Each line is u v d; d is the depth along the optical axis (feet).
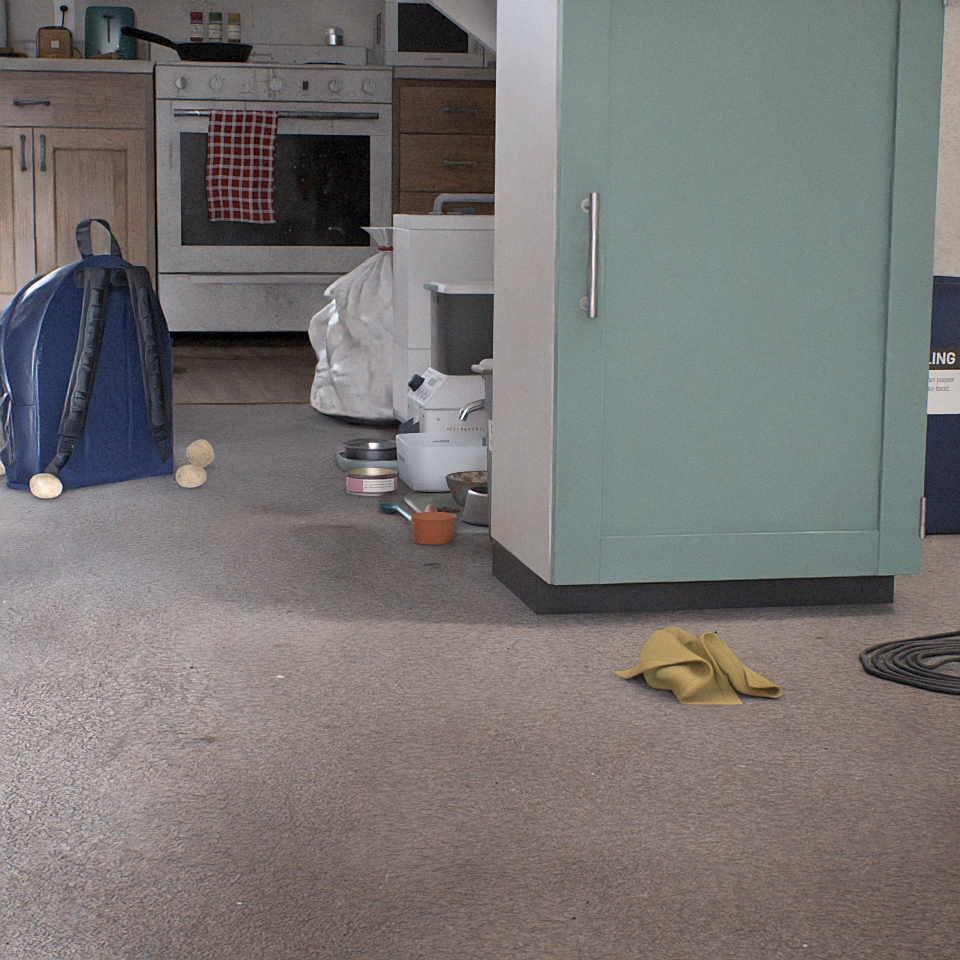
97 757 5.708
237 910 4.501
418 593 8.106
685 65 7.269
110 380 10.998
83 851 4.893
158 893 4.605
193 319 20.686
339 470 11.695
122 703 6.314
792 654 7.087
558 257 7.262
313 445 12.846
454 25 21.455
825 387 7.560
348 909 4.515
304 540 9.319
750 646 7.207
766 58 7.326
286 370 18.285
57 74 20.248
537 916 4.483
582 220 7.253
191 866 4.792
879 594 7.990
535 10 7.526
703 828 5.121
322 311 14.263
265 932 4.369
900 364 7.583
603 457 7.424
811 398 7.556
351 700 6.380
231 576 8.425
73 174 20.364
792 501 7.601
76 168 20.361
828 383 7.561
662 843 4.998
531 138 7.633
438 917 4.470
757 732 6.047
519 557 7.988
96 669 6.760
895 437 7.623
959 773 5.636
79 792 5.374
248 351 20.441
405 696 6.438
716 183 7.357
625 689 6.559
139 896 4.584
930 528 9.626
